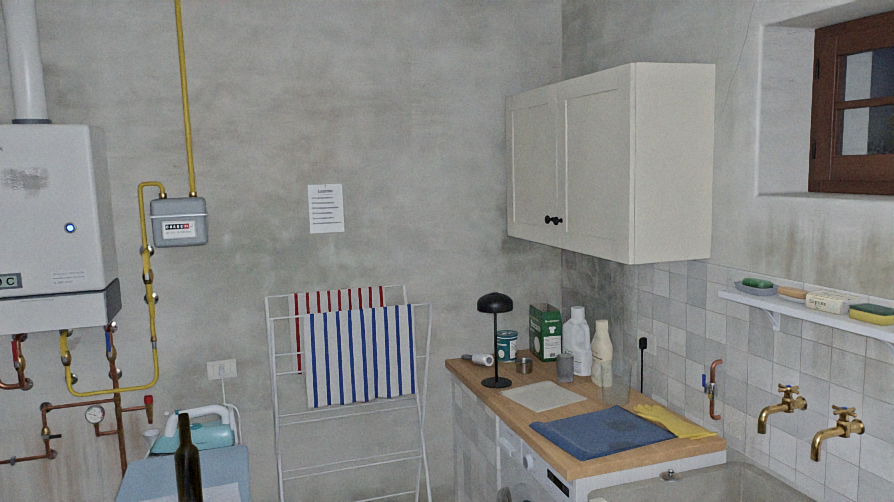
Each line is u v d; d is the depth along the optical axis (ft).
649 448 6.830
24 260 7.367
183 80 8.393
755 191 6.560
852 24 6.122
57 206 7.404
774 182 6.603
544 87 8.500
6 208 7.253
